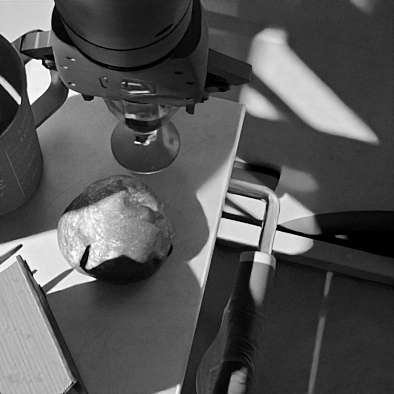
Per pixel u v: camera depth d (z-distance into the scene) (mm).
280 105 1070
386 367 1402
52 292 611
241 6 888
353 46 910
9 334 479
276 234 1431
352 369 1396
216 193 656
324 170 1244
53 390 466
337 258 1419
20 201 626
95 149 666
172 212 646
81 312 606
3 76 586
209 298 1432
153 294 616
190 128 681
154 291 617
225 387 640
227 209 1532
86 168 658
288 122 1113
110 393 582
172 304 614
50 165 656
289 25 902
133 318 607
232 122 686
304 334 1417
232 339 663
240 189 715
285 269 1466
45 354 475
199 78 433
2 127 664
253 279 675
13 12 999
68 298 610
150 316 609
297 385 1377
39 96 683
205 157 670
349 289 1458
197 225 643
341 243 1566
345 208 1380
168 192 654
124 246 575
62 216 598
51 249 626
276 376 1381
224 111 690
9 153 534
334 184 1289
